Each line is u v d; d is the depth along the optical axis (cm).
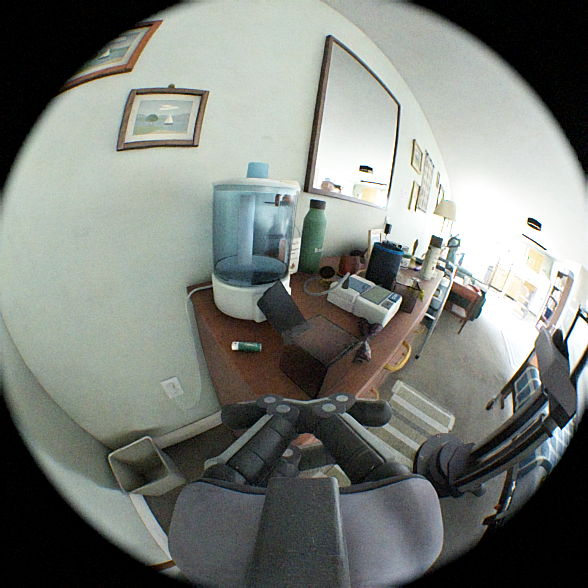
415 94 72.7
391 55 39.0
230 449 5.7
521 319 244.5
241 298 34.0
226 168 40.9
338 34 24.8
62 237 18.0
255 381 25.6
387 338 37.9
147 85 14.4
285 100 38.6
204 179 38.7
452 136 108.4
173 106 22.5
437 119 93.5
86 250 24.4
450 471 45.2
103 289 30.8
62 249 18.9
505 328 209.5
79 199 18.4
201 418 75.0
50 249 15.8
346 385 26.7
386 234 118.0
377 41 29.9
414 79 54.7
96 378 33.0
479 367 133.1
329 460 8.7
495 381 111.7
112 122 14.9
